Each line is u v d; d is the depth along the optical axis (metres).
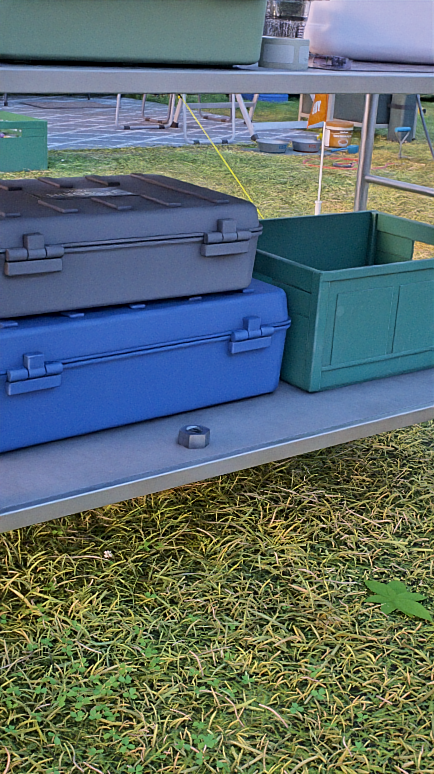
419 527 1.428
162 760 0.957
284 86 1.008
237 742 0.982
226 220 1.161
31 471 1.059
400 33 1.311
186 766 0.952
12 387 1.051
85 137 5.238
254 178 4.234
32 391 1.079
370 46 1.313
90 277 1.097
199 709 1.030
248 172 4.420
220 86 0.963
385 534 1.403
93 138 5.219
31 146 4.100
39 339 1.066
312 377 1.309
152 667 1.045
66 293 1.087
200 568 1.286
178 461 1.103
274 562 1.307
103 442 1.139
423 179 4.541
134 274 1.127
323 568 1.233
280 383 1.354
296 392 1.325
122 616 1.178
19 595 1.197
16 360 1.055
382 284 1.334
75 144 4.966
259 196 3.875
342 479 1.561
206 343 1.204
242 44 0.996
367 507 1.477
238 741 0.983
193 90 0.947
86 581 1.245
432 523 1.442
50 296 1.078
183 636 1.148
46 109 6.467
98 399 1.136
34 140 4.101
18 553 1.280
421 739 1.007
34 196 1.154
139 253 1.121
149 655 1.068
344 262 1.689
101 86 0.890
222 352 1.225
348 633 1.153
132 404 1.169
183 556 1.315
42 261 1.046
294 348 1.327
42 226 1.047
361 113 5.835
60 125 5.682
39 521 0.995
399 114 5.787
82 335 1.097
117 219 1.094
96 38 0.909
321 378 1.323
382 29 1.306
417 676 1.103
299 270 1.295
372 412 1.274
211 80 0.955
